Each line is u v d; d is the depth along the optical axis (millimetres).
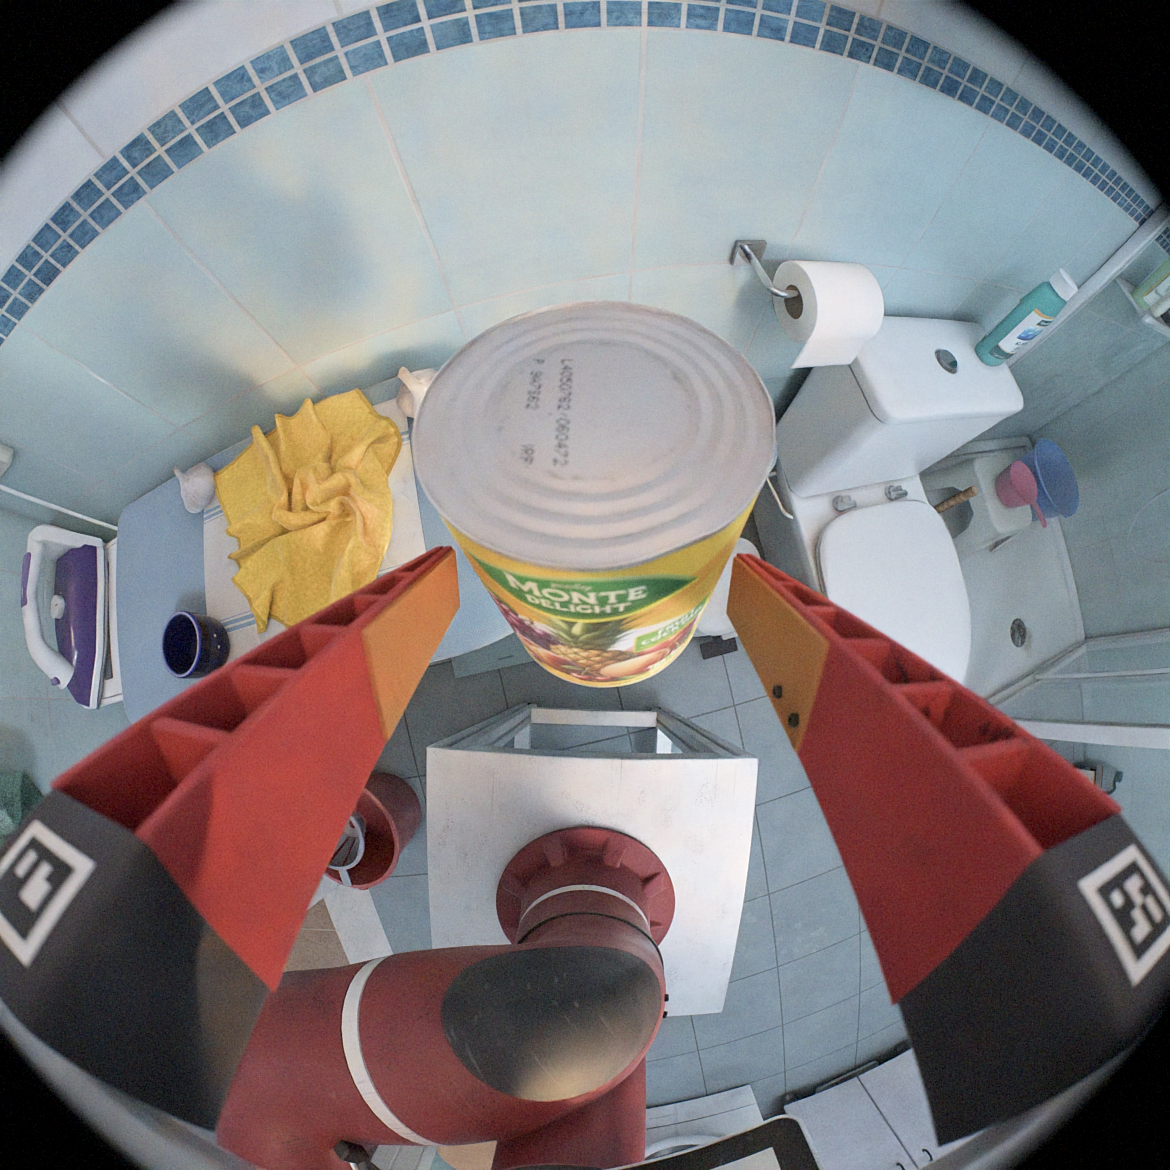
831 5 97
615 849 487
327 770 58
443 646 451
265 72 122
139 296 255
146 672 468
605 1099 165
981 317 538
